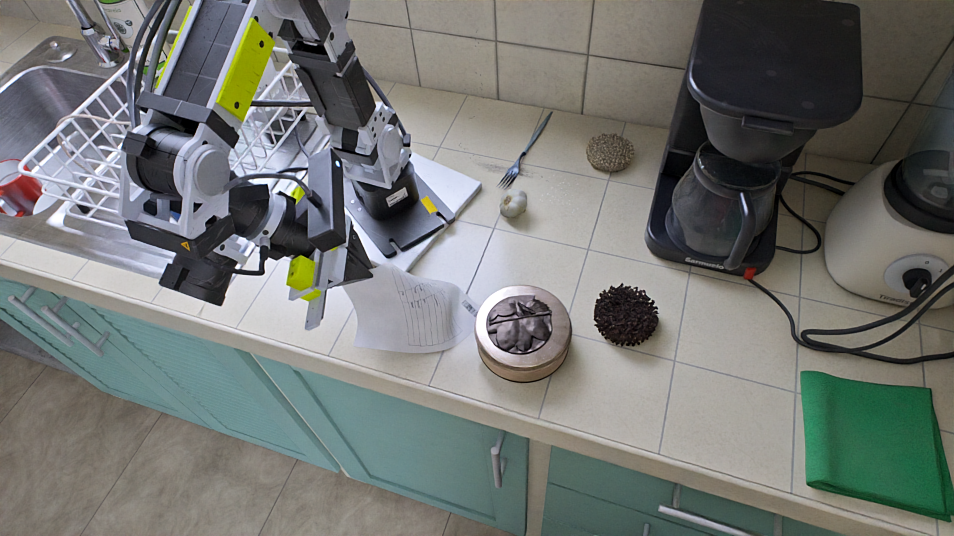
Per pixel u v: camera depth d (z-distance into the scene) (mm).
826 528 706
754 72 648
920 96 854
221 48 526
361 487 1600
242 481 1628
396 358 808
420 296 780
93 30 1178
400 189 899
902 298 787
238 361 1020
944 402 729
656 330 810
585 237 909
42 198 1161
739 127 644
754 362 774
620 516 1013
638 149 1013
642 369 777
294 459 1655
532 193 968
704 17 713
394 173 867
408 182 898
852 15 698
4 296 1203
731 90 633
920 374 752
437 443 1050
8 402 1809
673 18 881
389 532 1530
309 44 695
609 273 868
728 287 843
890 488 662
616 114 1051
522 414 752
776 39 680
